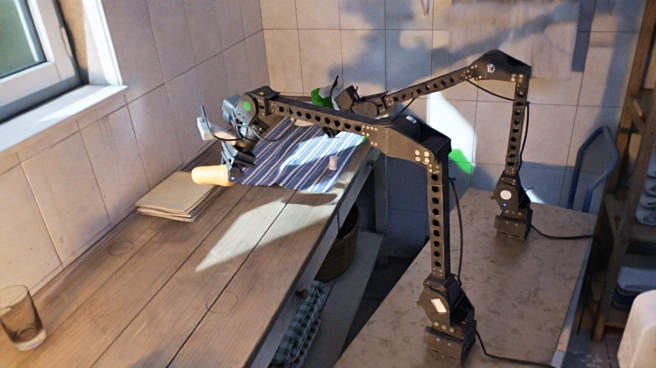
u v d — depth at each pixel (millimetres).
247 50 2243
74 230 1393
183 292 1244
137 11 1546
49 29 1400
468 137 2323
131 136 1578
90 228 1450
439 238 1099
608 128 2010
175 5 1722
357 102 1642
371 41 2241
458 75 1499
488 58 1383
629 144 2123
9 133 1228
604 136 2138
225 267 1320
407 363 1204
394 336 1280
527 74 1366
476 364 1188
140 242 1445
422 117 2343
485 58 1387
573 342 2181
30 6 1361
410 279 1467
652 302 1054
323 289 2047
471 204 1798
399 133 1008
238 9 2132
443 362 1199
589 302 2384
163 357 1065
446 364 1194
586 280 2414
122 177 1557
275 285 1245
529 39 1905
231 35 2098
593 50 1990
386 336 1282
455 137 2342
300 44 2347
